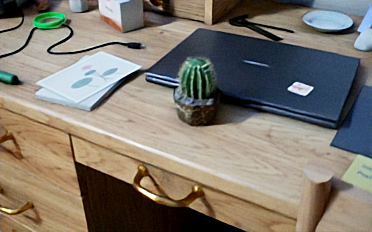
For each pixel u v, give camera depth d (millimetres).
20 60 804
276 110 639
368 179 511
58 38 885
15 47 852
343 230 400
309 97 649
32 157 813
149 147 586
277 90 667
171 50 787
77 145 717
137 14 904
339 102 637
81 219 838
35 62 797
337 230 405
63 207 850
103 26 935
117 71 744
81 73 740
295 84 681
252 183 525
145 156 594
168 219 1191
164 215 1159
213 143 591
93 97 675
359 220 383
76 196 805
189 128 621
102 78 724
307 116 622
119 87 718
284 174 538
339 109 622
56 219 892
